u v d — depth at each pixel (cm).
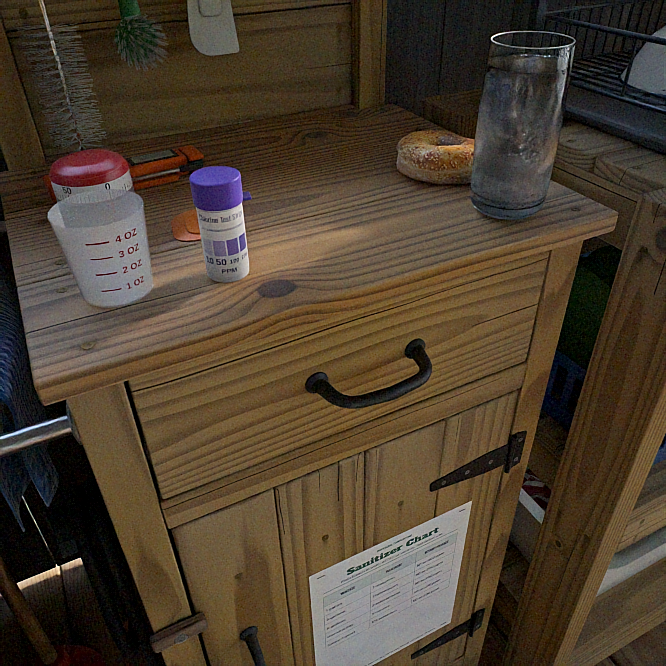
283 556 61.8
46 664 100.8
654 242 56.6
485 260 49.2
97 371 38.3
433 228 52.0
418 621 84.7
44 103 64.6
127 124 69.4
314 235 51.5
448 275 48.1
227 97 72.9
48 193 57.8
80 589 123.8
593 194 66.1
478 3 101.6
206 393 45.8
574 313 83.1
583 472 74.8
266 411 49.7
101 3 62.3
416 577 77.4
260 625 66.6
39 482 49.2
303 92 76.9
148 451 46.5
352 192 58.4
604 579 99.7
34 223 54.3
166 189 59.8
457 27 102.1
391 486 63.9
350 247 49.7
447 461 66.3
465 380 59.9
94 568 68.7
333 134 71.7
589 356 84.4
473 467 69.2
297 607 68.1
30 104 64.1
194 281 45.9
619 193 63.1
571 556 81.9
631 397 64.4
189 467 49.1
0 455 41.9
